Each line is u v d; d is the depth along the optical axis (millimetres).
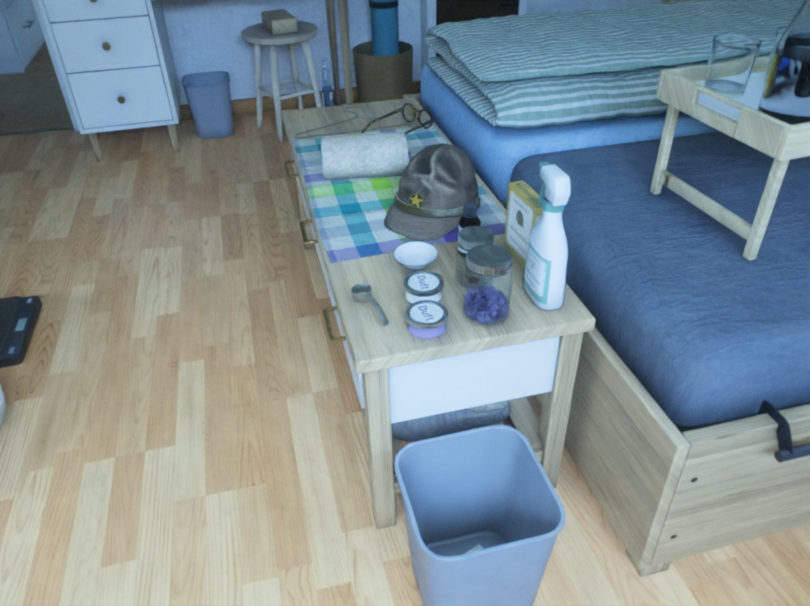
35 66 4073
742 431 1006
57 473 1467
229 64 3163
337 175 1556
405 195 1385
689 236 1227
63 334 1876
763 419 1024
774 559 1258
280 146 2956
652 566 1217
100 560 1289
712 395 1000
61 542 1324
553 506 1055
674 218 1285
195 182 2671
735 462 1046
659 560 1169
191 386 1688
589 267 1223
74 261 2196
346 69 2887
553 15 2074
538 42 1846
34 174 2770
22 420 1603
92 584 1248
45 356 1798
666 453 1017
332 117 1941
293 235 2304
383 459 1213
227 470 1463
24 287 2076
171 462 1485
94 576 1261
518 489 1197
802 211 1298
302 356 1774
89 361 1777
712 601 1193
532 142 1626
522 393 1220
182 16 2997
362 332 1111
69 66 2595
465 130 1825
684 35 1849
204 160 2848
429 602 1095
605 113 1656
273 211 2453
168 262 2178
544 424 1301
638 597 1203
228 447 1518
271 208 2473
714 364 972
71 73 2617
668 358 1020
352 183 1557
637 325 1089
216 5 3006
